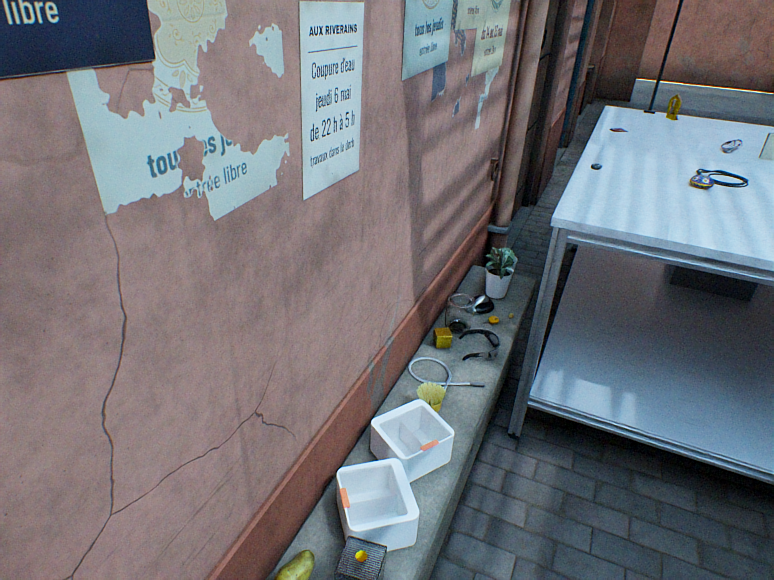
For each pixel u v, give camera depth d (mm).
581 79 5383
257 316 858
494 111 2083
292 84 792
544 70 3581
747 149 2388
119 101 528
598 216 1612
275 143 787
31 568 567
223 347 792
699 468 1973
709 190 1872
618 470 1948
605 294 2577
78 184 509
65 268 518
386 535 1138
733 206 1743
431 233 1678
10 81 431
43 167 473
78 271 532
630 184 1887
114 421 626
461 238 2089
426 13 1198
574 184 1858
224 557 941
